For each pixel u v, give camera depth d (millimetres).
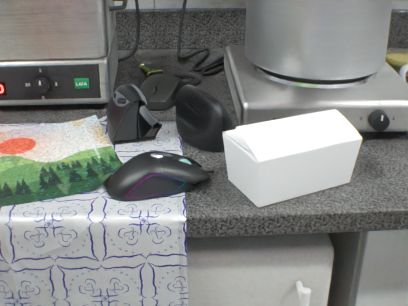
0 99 947
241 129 713
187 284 736
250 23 920
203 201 729
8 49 913
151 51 1242
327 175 743
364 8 838
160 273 726
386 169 802
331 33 845
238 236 776
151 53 1231
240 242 764
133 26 1232
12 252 701
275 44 881
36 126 913
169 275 728
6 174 778
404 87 901
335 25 840
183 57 1190
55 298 736
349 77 880
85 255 709
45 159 817
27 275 717
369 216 714
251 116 846
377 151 849
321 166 730
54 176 776
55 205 714
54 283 726
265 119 850
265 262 752
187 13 1227
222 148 841
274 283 768
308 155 710
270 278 764
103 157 823
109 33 956
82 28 907
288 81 904
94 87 948
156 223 695
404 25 1265
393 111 857
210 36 1252
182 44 1256
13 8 886
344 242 860
